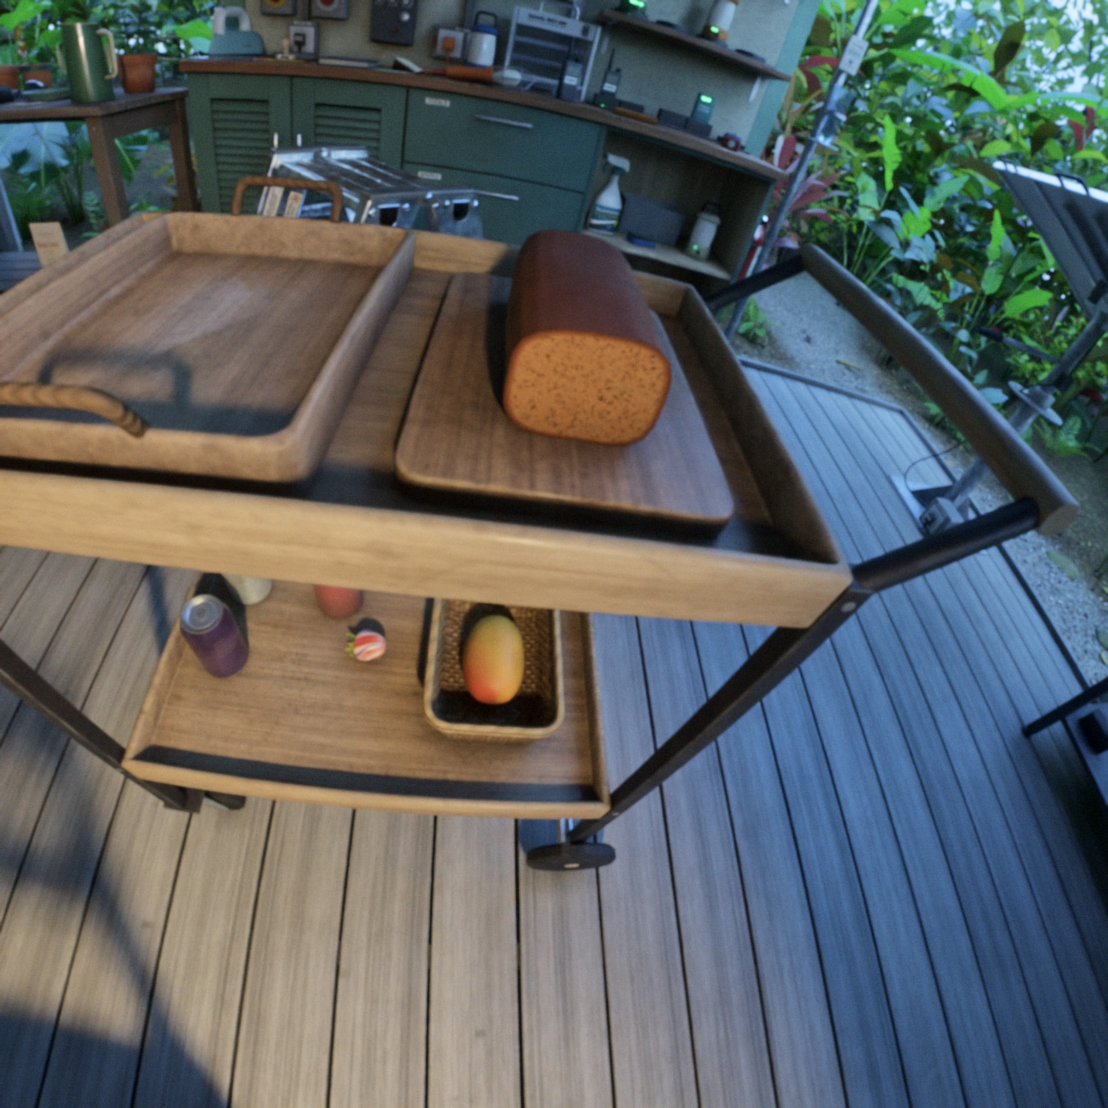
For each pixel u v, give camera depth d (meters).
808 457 1.977
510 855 0.841
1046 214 1.350
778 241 3.113
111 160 1.006
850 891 0.904
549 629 0.725
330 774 0.578
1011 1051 0.703
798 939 0.826
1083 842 1.071
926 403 3.184
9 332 0.237
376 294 0.328
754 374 2.359
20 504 0.181
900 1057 0.694
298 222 0.404
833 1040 0.707
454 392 0.313
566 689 0.734
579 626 0.809
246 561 0.223
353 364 0.298
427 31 1.308
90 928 0.571
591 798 0.638
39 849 0.609
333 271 0.419
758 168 1.368
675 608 0.269
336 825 0.799
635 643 1.200
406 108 1.222
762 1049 0.687
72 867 0.614
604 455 0.305
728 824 0.960
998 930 0.880
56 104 0.884
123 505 0.189
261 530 0.208
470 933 0.741
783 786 1.040
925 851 0.989
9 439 0.186
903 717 1.232
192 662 0.613
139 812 0.707
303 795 0.528
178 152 1.303
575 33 1.255
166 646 0.581
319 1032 0.588
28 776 0.669
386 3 1.188
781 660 0.326
